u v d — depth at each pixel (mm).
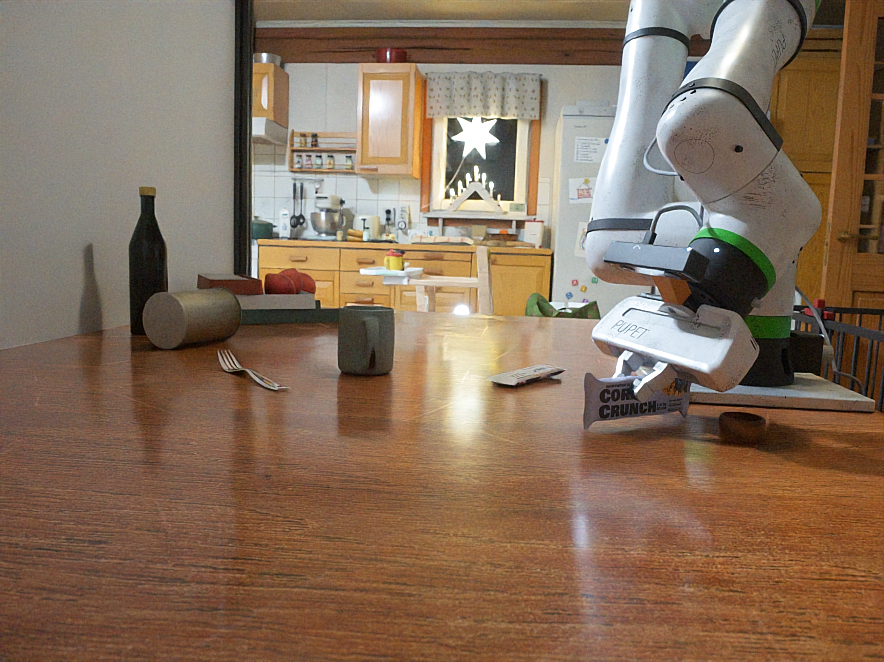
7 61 1051
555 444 658
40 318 1163
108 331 1324
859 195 2845
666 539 445
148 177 1484
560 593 370
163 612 336
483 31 4632
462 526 456
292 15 4624
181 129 1617
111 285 1368
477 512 482
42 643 304
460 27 4644
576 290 4120
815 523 478
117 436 631
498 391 894
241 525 444
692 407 837
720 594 373
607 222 1023
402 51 4496
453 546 425
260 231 4663
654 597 368
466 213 4691
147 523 441
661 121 739
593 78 4590
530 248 4180
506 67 4641
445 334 1458
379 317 957
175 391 827
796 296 2685
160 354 1084
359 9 4468
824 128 3954
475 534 444
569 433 699
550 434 693
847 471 599
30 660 291
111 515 451
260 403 782
